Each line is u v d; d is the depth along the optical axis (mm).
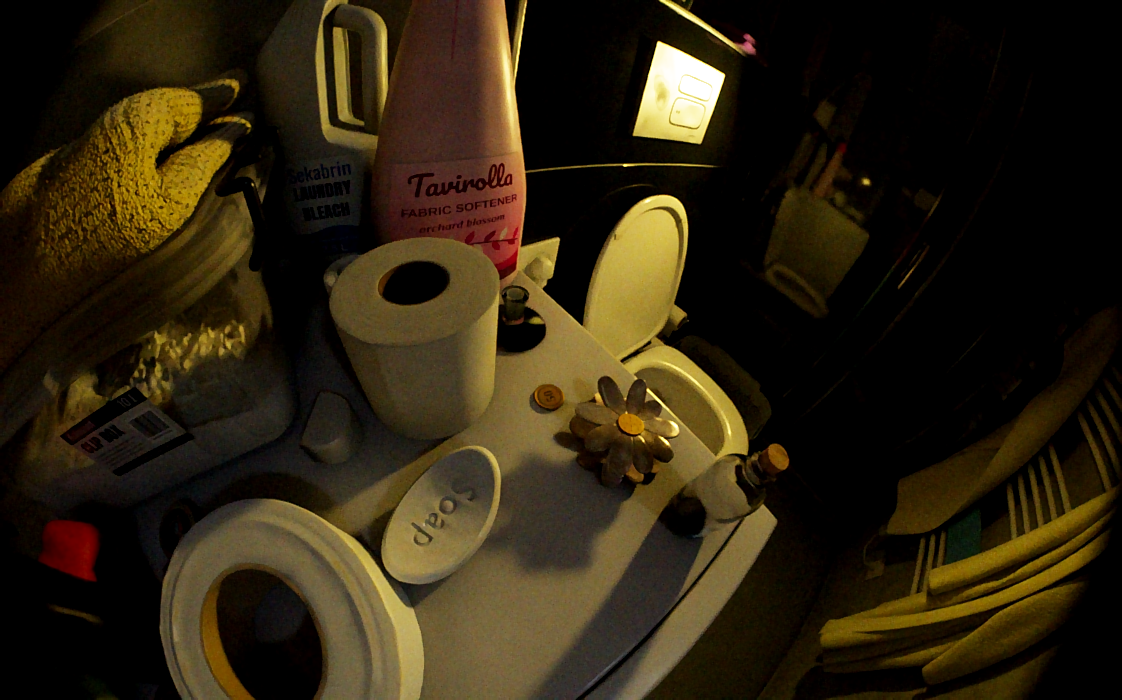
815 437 1352
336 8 144
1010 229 466
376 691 90
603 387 253
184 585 84
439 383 185
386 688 92
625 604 177
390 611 117
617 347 842
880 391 1269
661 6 298
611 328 772
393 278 196
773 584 916
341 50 193
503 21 158
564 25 272
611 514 216
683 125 511
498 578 179
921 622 285
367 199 274
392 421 213
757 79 539
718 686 683
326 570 120
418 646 134
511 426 248
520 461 232
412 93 172
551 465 234
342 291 172
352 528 179
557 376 285
